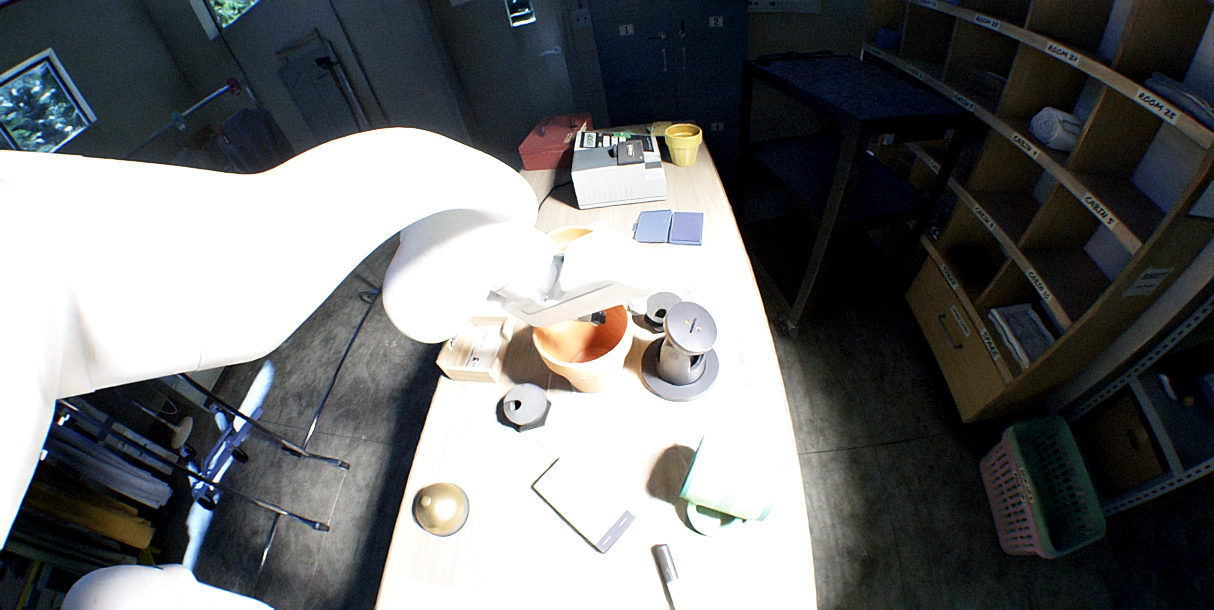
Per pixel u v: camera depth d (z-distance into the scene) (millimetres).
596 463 508
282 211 118
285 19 1780
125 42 1346
